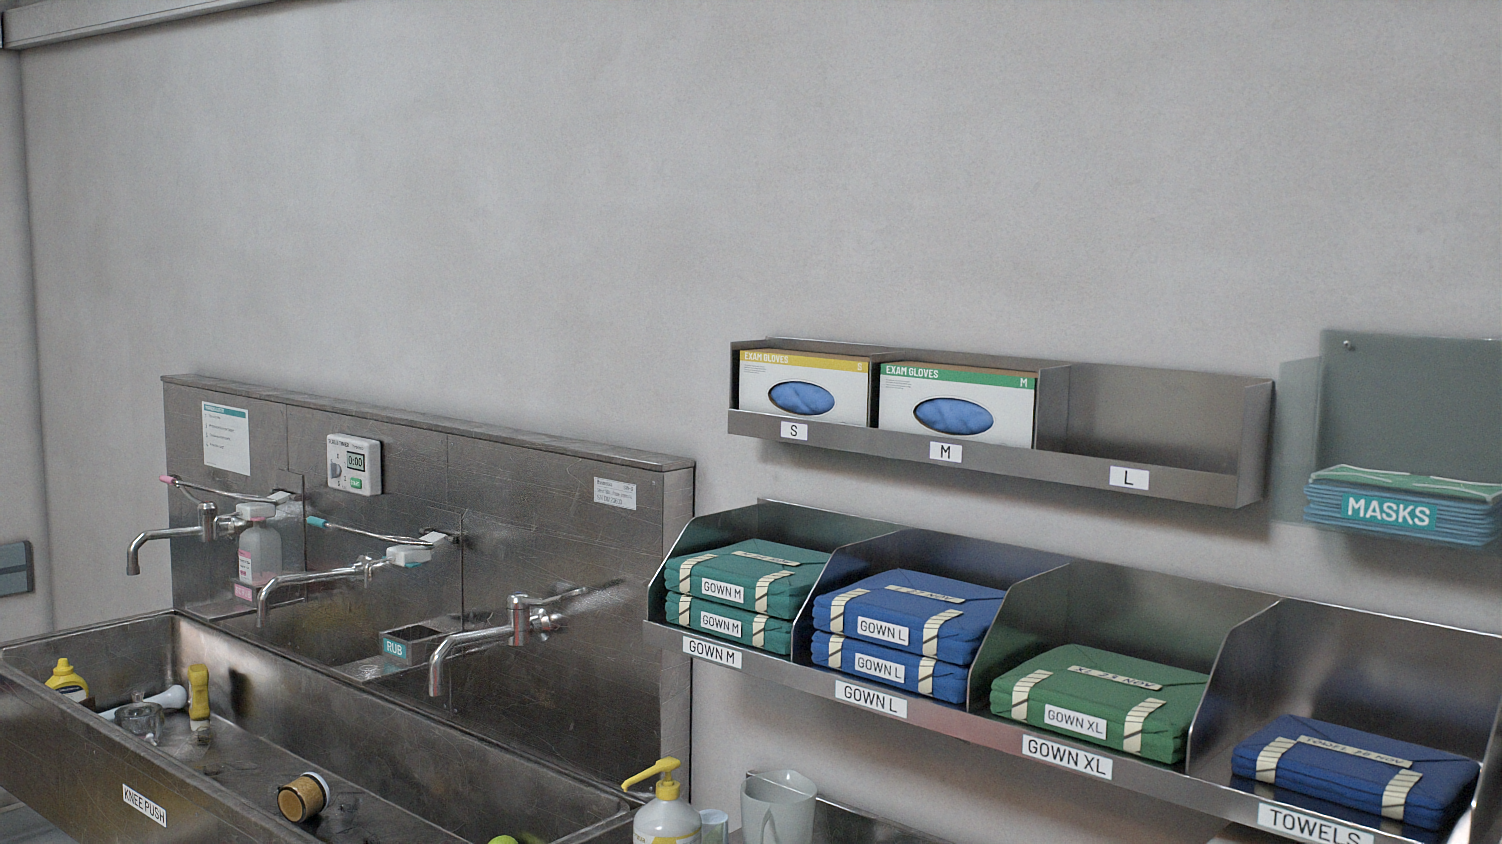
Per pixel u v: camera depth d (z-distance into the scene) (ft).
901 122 6.033
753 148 6.619
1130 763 4.659
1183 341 5.268
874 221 6.184
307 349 9.517
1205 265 5.180
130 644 10.370
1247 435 4.887
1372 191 4.756
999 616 5.223
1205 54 5.099
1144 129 5.288
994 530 5.923
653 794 7.186
